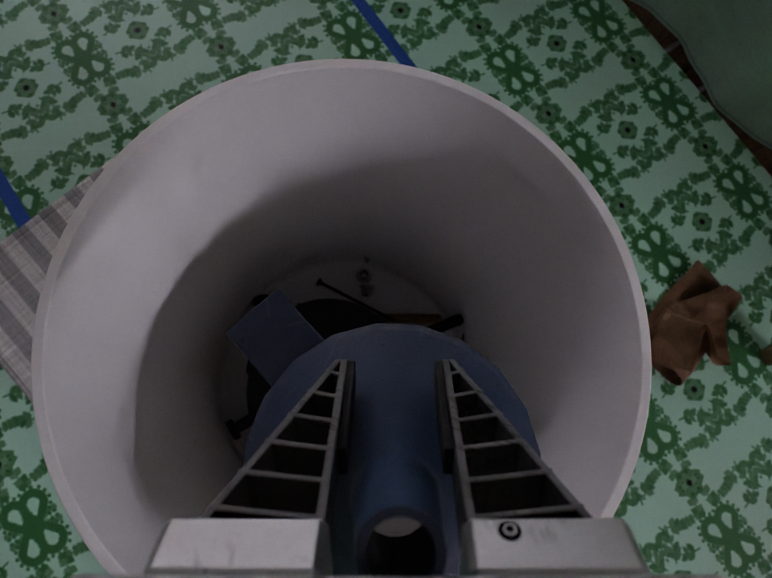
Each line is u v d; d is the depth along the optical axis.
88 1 0.703
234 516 0.099
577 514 0.098
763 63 0.657
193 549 0.089
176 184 0.342
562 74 0.735
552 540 0.090
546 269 0.386
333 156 0.408
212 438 0.524
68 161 0.655
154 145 0.299
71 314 0.289
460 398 0.130
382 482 0.099
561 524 0.092
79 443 0.279
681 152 0.724
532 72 0.732
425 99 0.331
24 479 0.577
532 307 0.426
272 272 0.602
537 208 0.358
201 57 0.698
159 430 0.397
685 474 0.634
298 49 0.711
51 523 0.570
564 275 0.365
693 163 0.722
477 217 0.428
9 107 0.664
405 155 0.399
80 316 0.299
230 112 0.319
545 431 0.387
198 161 0.341
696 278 0.676
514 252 0.418
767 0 0.626
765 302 0.688
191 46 0.700
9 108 0.663
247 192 0.415
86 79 0.679
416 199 0.458
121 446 0.326
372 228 0.543
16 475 0.577
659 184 0.711
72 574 0.562
